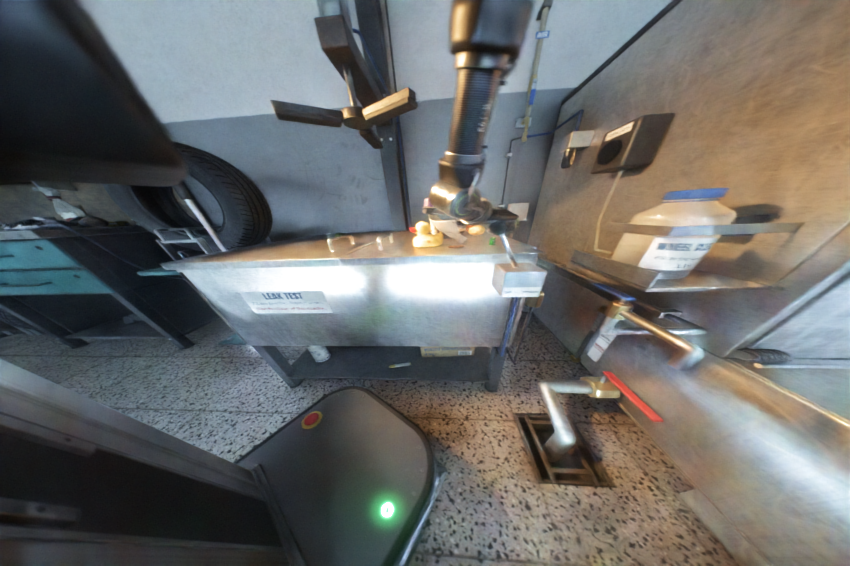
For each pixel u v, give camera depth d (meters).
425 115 0.888
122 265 0.887
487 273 0.442
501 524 0.437
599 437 0.593
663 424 0.482
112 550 0.138
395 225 1.098
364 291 0.490
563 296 0.860
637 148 0.473
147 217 0.832
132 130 0.094
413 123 0.907
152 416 0.719
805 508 0.294
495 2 0.141
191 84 0.865
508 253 0.368
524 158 0.964
